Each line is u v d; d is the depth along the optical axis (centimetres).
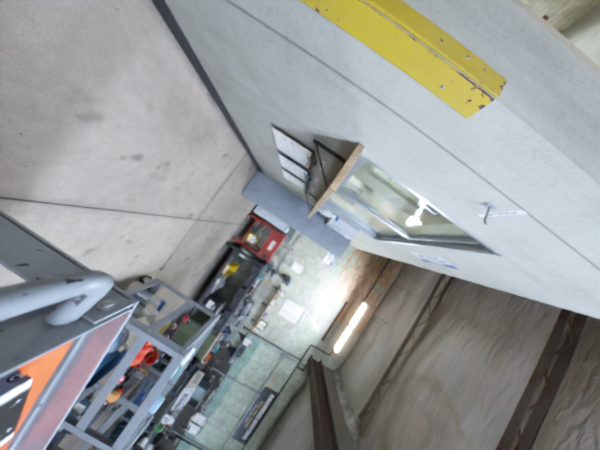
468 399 152.7
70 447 189.8
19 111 42.6
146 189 91.2
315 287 350.3
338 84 42.7
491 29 28.4
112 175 72.1
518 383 136.6
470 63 26.7
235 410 320.5
